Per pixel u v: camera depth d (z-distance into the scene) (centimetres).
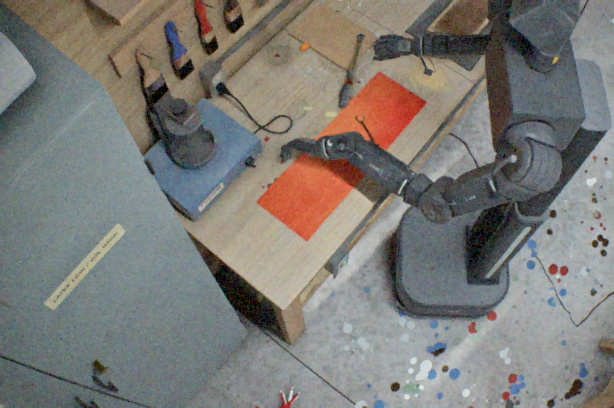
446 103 187.2
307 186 176.2
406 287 227.5
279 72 193.4
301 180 177.1
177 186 168.0
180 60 159.3
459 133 283.2
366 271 256.6
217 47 169.9
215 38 166.4
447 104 187.0
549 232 261.1
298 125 185.0
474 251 223.6
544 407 229.1
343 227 170.9
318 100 188.5
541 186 116.2
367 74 192.3
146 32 143.5
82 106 80.8
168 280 140.9
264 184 177.0
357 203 173.8
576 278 251.9
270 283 164.6
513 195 121.6
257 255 168.1
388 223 265.3
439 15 199.5
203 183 168.2
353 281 254.9
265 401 234.7
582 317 244.4
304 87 190.7
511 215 176.2
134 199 106.4
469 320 246.2
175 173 169.7
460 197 134.8
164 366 176.8
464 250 233.0
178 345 175.8
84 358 127.0
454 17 198.9
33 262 90.7
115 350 139.0
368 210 172.8
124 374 153.2
